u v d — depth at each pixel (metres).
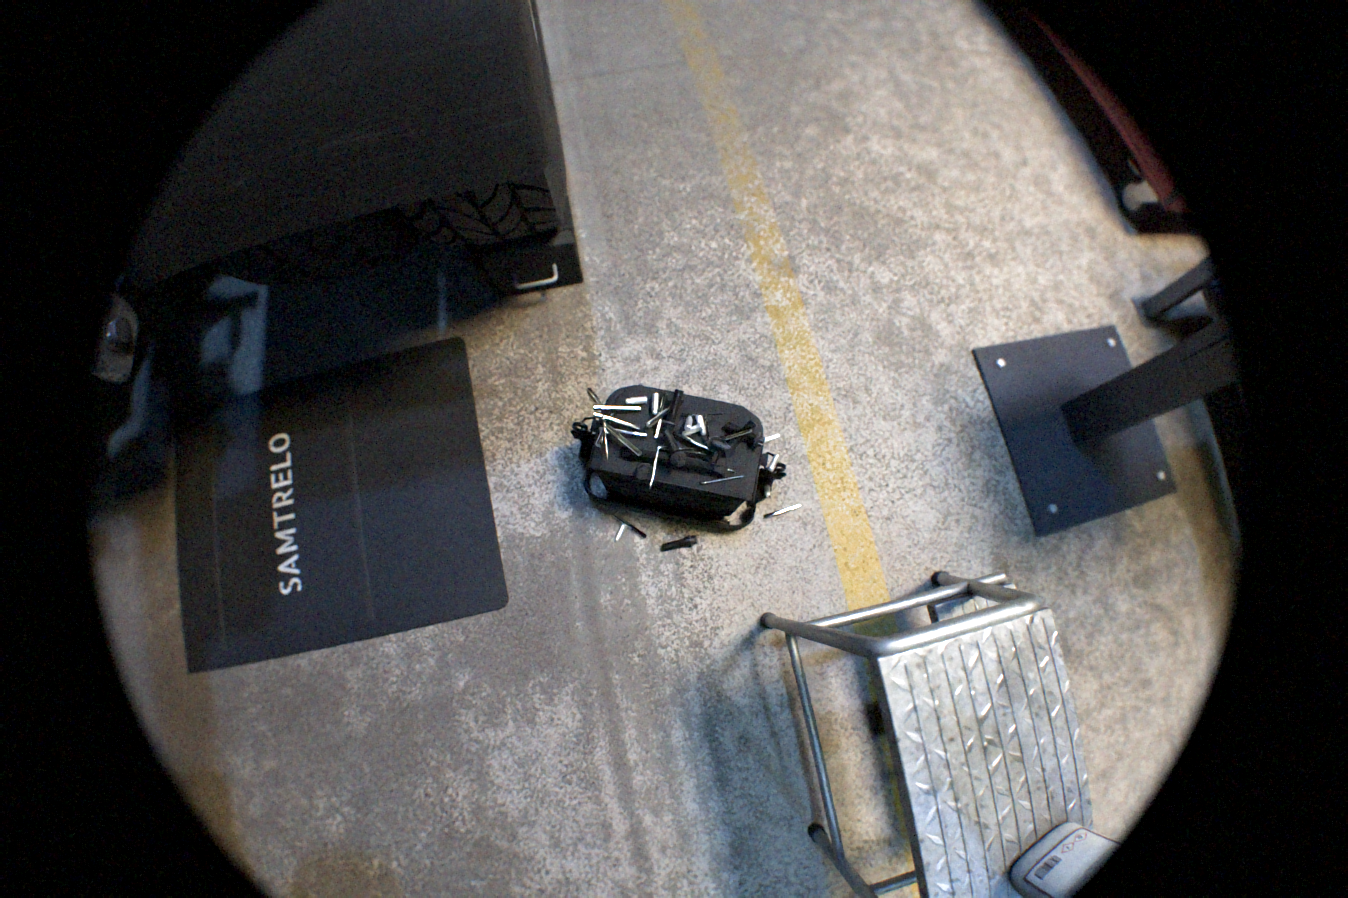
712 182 1.240
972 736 0.501
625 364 1.126
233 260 0.704
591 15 1.385
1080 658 0.994
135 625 0.972
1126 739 0.953
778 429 1.097
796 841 0.915
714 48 1.355
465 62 0.452
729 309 1.160
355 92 0.447
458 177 0.566
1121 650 0.997
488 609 0.996
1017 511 1.065
